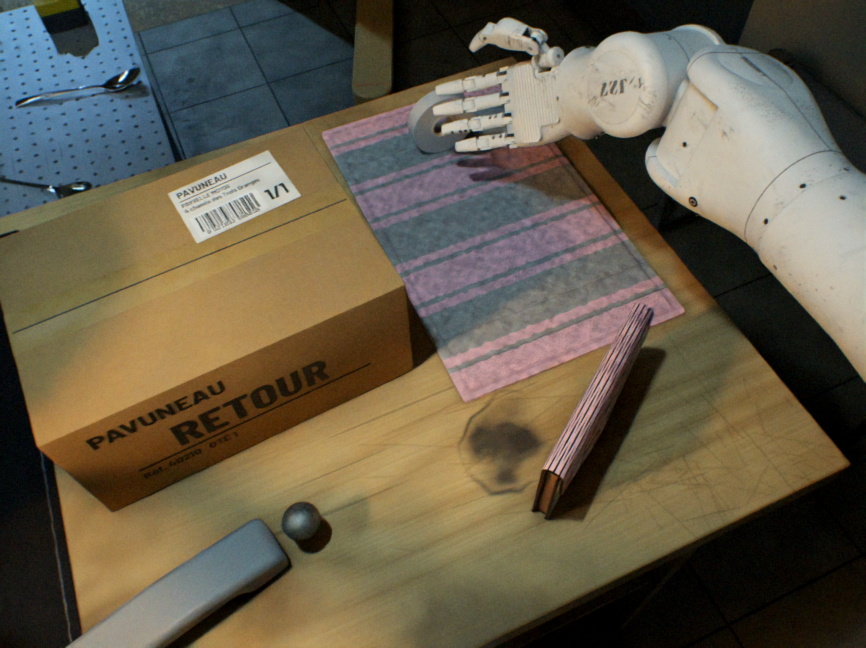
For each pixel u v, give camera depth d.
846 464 0.647
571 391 0.696
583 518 0.628
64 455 0.550
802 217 0.446
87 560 0.623
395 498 0.643
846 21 1.563
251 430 0.652
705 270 1.913
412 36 2.503
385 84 2.208
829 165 0.457
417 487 0.648
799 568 1.490
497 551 0.615
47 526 0.639
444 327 0.736
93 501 0.651
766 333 1.800
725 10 1.879
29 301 0.601
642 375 0.703
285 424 0.673
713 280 1.894
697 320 0.735
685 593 1.470
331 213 0.643
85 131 1.133
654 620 1.444
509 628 0.581
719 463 0.651
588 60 0.580
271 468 0.663
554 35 2.479
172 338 0.576
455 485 0.648
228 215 0.645
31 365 0.567
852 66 1.588
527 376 0.702
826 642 1.413
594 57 0.568
